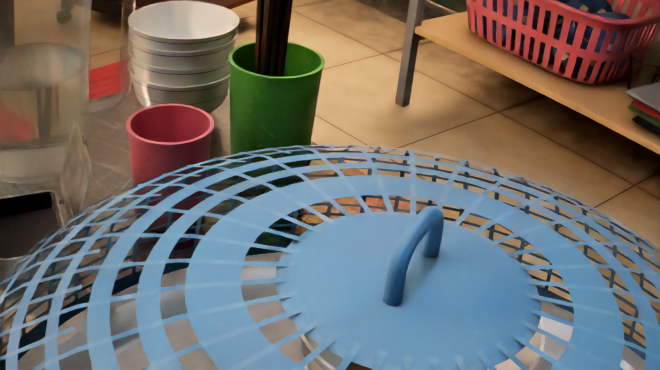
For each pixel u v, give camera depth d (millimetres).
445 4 2706
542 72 1870
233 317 401
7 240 731
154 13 929
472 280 436
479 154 1964
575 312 433
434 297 420
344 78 2209
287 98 806
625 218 1820
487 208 505
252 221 466
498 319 415
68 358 610
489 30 1925
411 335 398
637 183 1955
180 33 953
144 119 771
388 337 395
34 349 601
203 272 427
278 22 811
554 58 1864
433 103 2151
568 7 1727
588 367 403
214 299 410
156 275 426
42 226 755
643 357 694
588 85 1849
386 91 2174
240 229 459
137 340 654
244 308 406
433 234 439
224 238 451
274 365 378
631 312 1554
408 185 516
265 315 698
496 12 1959
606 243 507
